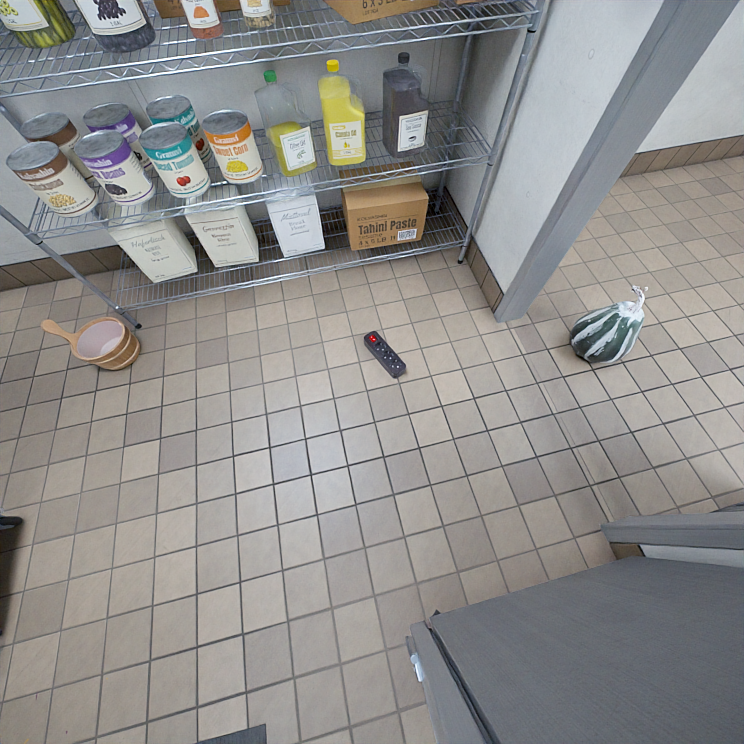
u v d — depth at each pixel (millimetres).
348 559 1198
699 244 1868
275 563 1197
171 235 1412
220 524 1259
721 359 1538
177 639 1102
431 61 1358
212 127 1099
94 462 1374
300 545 1221
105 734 1001
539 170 1139
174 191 1184
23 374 1568
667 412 1426
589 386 1488
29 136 1089
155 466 1361
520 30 1080
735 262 1802
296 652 1081
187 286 1794
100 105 1174
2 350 1631
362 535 1234
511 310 1565
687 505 1260
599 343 1394
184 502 1296
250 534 1242
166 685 1049
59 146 1131
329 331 1646
